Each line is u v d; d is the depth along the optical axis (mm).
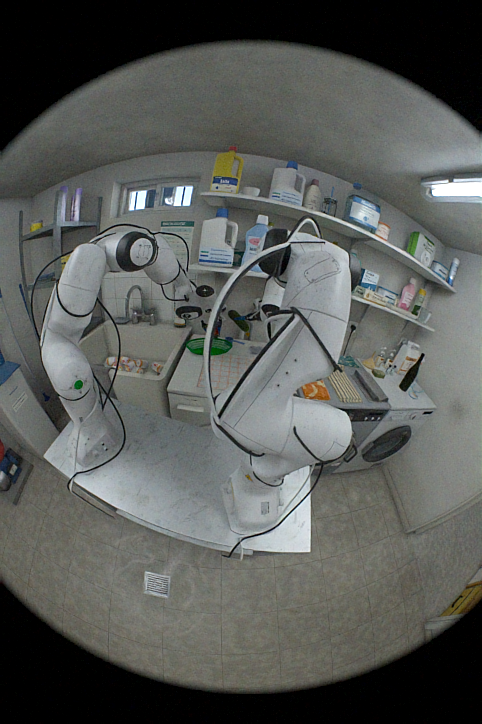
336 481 1348
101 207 715
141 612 333
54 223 446
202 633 309
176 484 483
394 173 412
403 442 1162
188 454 579
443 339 999
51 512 602
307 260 244
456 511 575
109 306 1136
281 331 244
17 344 793
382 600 415
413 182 394
